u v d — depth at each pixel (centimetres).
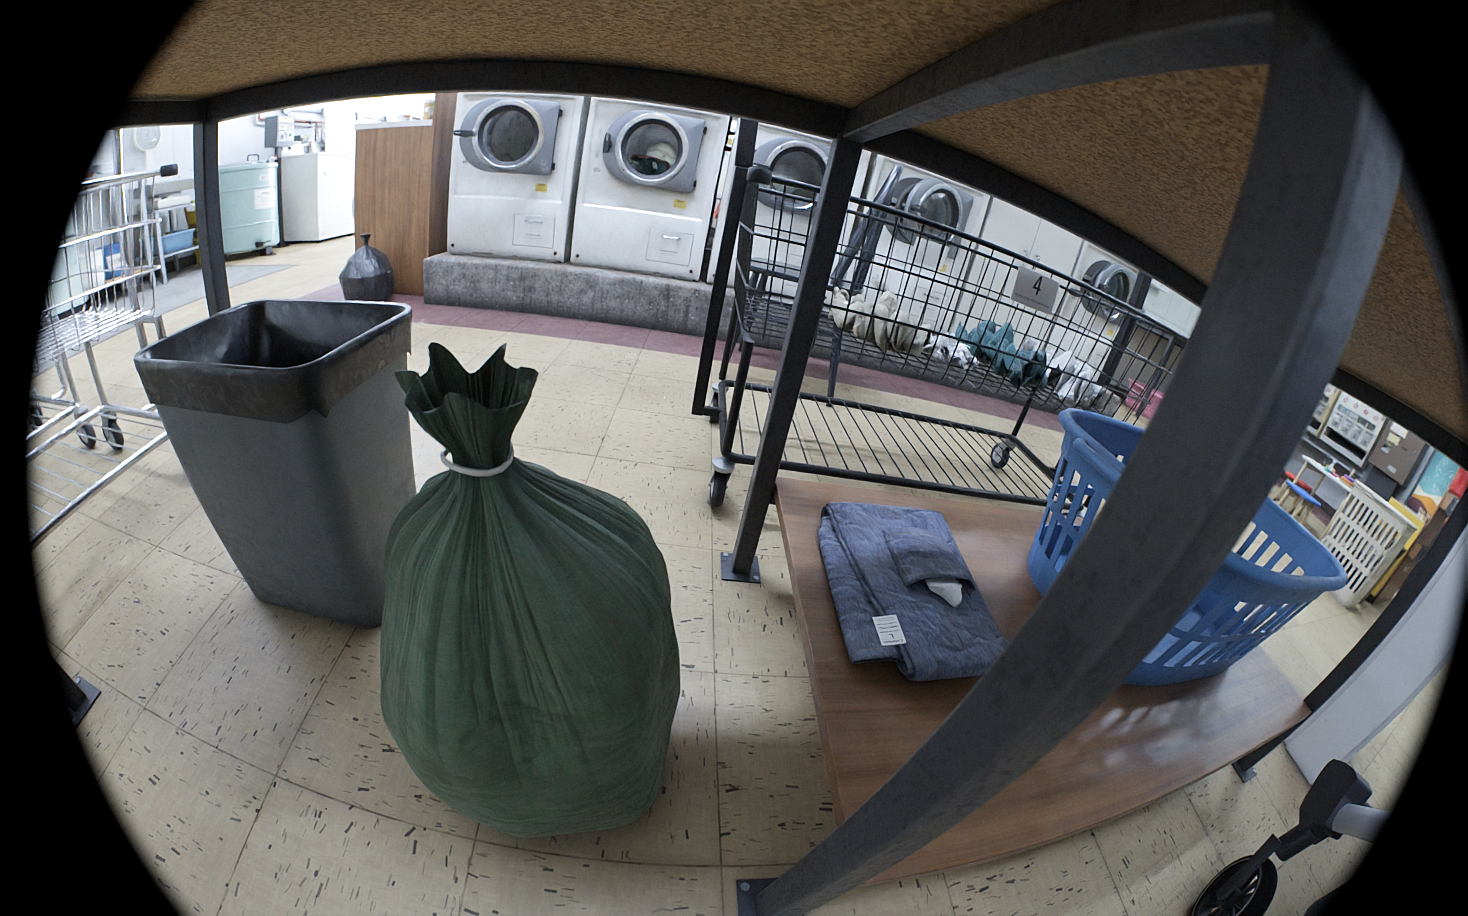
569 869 42.1
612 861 44.3
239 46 22.3
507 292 207.1
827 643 54.5
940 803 19.2
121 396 80.0
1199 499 10.2
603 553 35.8
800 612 59.2
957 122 44.8
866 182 214.2
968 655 51.5
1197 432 10.5
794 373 72.6
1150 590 11.6
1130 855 48.5
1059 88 19.0
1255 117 14.7
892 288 234.5
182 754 30.5
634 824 49.1
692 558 94.9
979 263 228.9
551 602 30.9
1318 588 36.8
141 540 50.7
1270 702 51.6
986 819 36.7
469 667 28.0
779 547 103.7
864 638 53.5
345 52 34.0
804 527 73.9
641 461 121.7
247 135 242.2
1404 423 39.0
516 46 40.7
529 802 32.0
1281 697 52.7
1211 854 45.7
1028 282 82.3
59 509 41.7
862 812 26.1
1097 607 13.5
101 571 40.6
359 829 36.5
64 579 33.7
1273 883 27.3
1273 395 8.1
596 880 41.8
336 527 49.0
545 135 178.4
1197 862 45.0
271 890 25.2
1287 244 7.2
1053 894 44.5
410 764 30.3
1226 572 38.9
